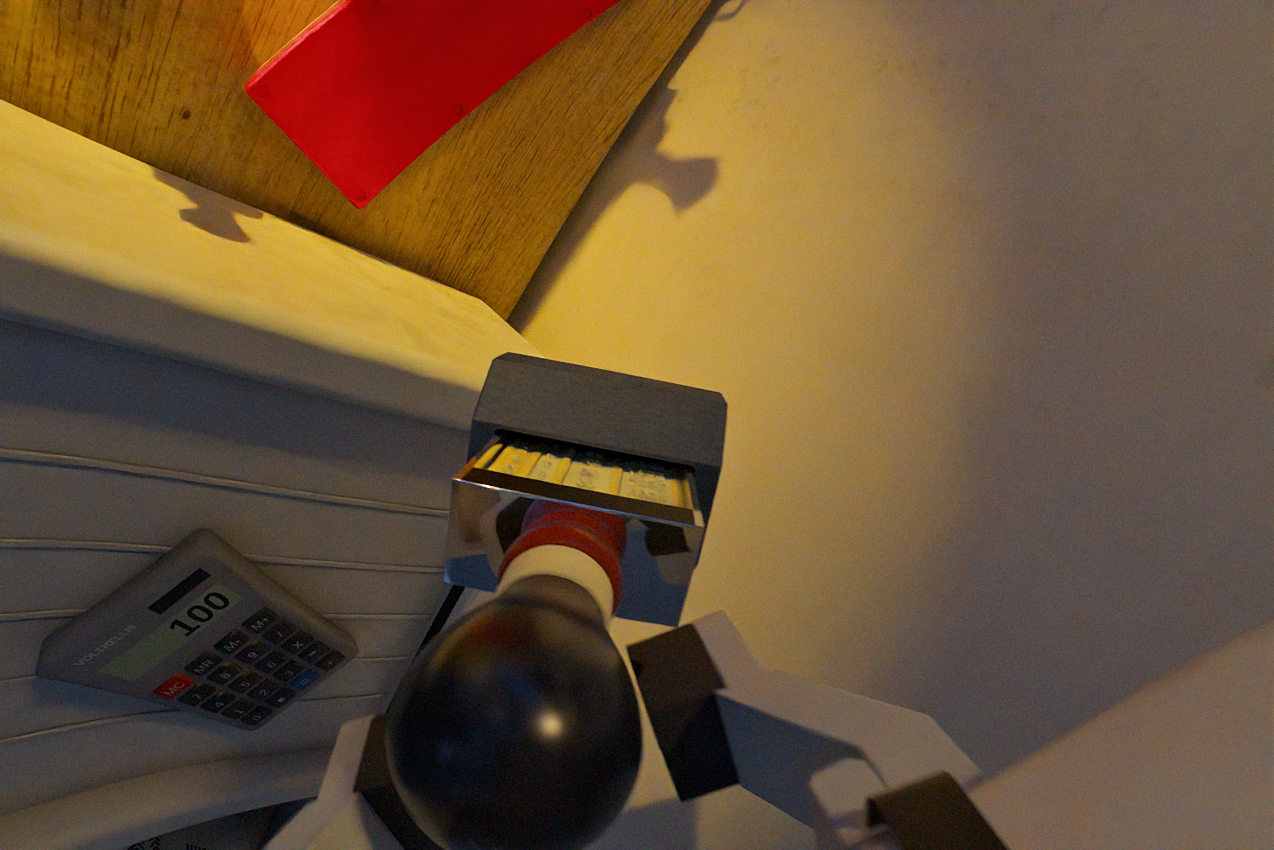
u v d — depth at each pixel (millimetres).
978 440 278
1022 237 277
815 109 371
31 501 188
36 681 224
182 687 257
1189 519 210
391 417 286
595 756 52
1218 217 220
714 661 69
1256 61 222
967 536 273
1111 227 248
